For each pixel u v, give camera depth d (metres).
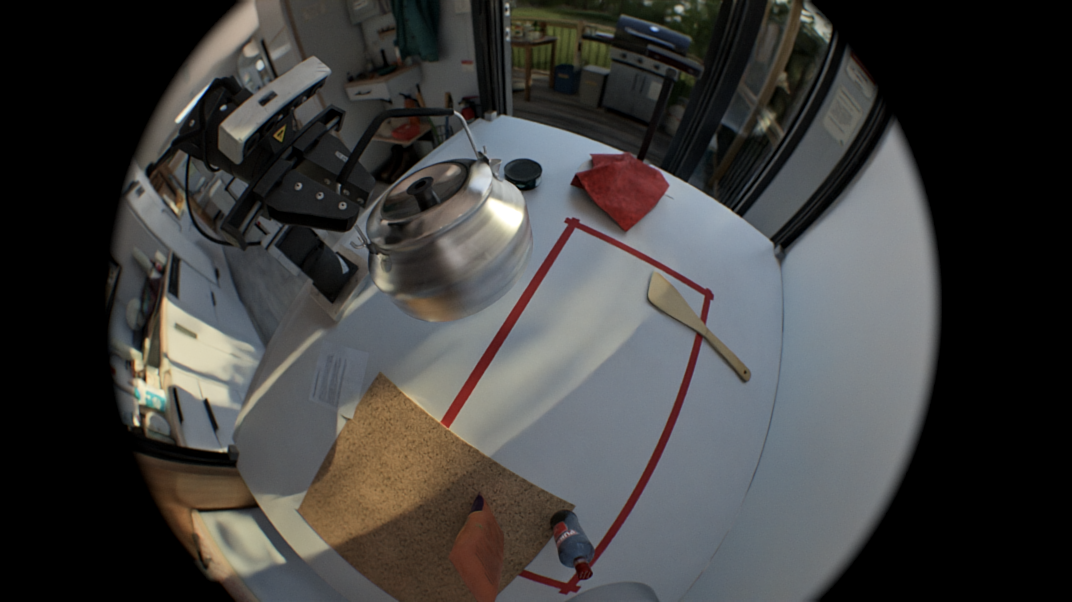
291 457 0.298
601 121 2.066
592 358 0.391
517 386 0.374
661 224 0.503
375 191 1.649
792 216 0.668
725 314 0.420
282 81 0.063
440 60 0.905
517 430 0.348
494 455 0.333
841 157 0.280
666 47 1.188
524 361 0.389
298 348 0.386
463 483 0.310
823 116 0.242
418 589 0.217
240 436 0.289
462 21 0.657
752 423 0.330
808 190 0.517
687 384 0.369
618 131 1.996
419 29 0.616
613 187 0.503
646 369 0.382
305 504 0.259
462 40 0.763
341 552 0.228
